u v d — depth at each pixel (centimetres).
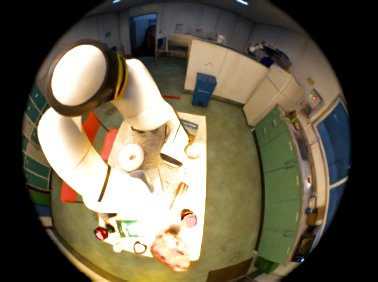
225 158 155.4
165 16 149.4
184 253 27.6
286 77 77.8
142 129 22.8
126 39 216.7
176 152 36.4
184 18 162.4
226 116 198.5
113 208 18.7
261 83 142.2
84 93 5.6
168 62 295.5
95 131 76.7
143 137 71.9
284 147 100.4
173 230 47.2
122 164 59.3
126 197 19.9
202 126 83.8
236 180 141.2
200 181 63.8
